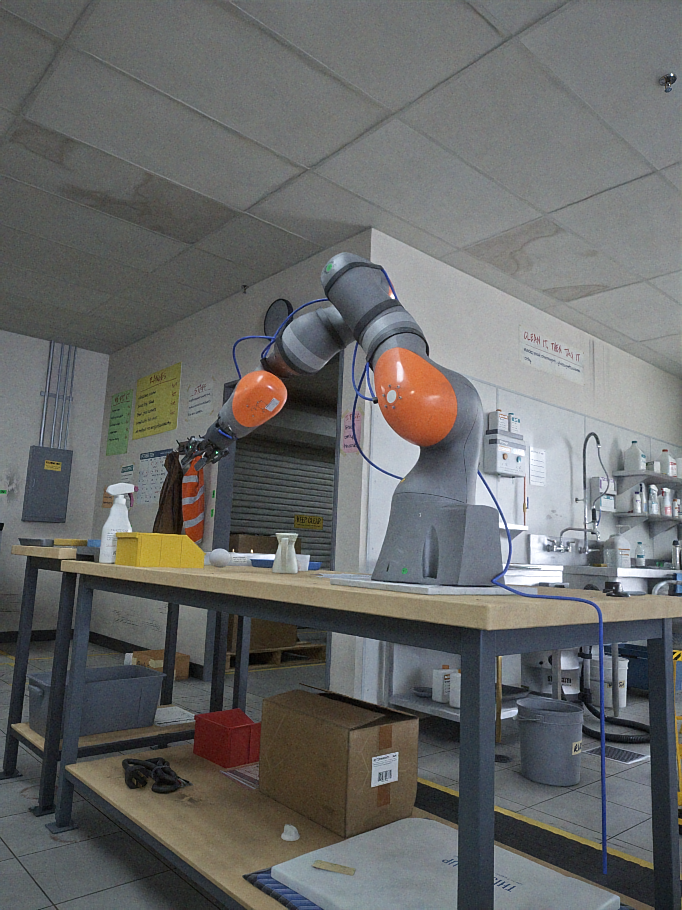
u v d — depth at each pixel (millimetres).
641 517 5498
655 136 2999
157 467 5656
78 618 2250
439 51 2554
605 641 1289
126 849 2030
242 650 2654
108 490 2154
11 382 6199
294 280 4480
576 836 2268
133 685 2631
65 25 2506
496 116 2913
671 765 1417
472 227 3895
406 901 1346
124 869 1904
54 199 3785
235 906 1404
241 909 1387
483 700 1018
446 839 1651
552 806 2545
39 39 2583
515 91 2753
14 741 2631
